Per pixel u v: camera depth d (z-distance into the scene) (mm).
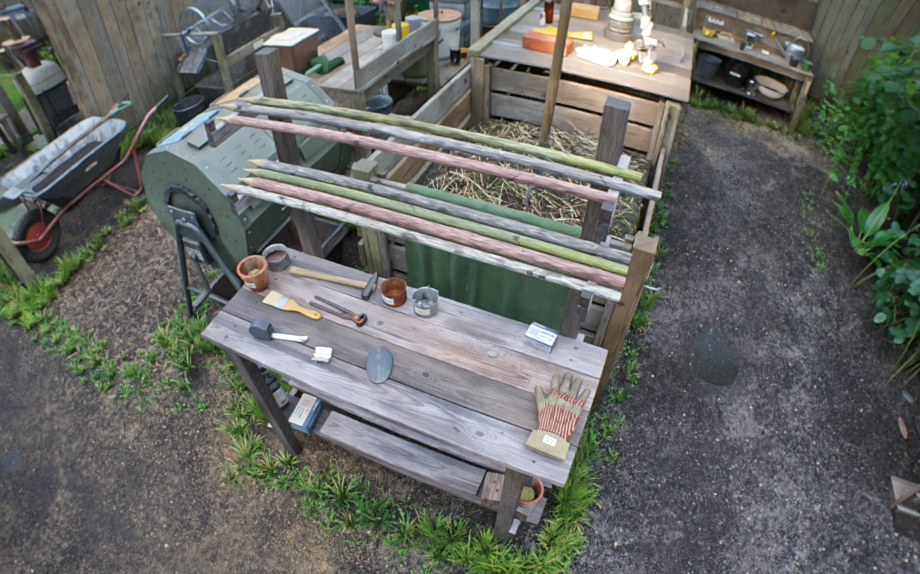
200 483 1914
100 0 2941
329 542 1778
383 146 1055
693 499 1846
